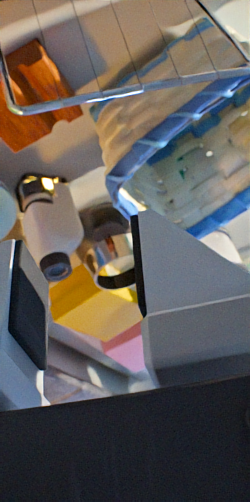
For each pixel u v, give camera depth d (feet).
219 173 1.763
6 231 1.835
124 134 1.439
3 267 0.408
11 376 0.355
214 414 0.273
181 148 1.809
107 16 1.443
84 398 3.021
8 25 1.370
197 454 0.262
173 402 0.283
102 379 3.305
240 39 1.369
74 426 0.287
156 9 1.469
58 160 1.830
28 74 1.417
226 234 2.475
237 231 2.512
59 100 0.924
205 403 0.278
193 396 0.282
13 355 0.375
